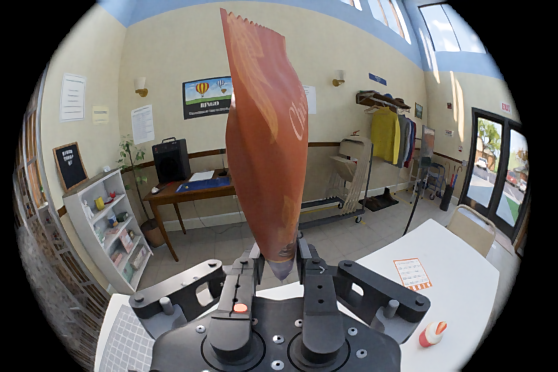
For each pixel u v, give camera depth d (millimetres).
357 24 1256
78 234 547
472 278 183
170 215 1771
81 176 623
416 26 1105
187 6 769
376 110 1913
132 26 623
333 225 1870
